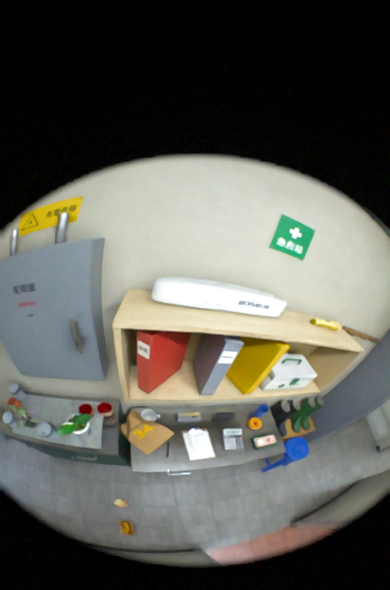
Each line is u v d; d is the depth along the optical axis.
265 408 1.243
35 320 0.415
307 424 1.522
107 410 0.946
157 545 0.633
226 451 1.000
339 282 0.553
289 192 0.240
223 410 1.249
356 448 1.778
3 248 0.208
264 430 1.164
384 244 0.308
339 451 1.747
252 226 0.381
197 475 1.414
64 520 0.568
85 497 0.931
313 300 0.632
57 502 0.738
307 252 0.451
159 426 1.039
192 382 0.729
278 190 0.242
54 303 0.393
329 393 1.501
